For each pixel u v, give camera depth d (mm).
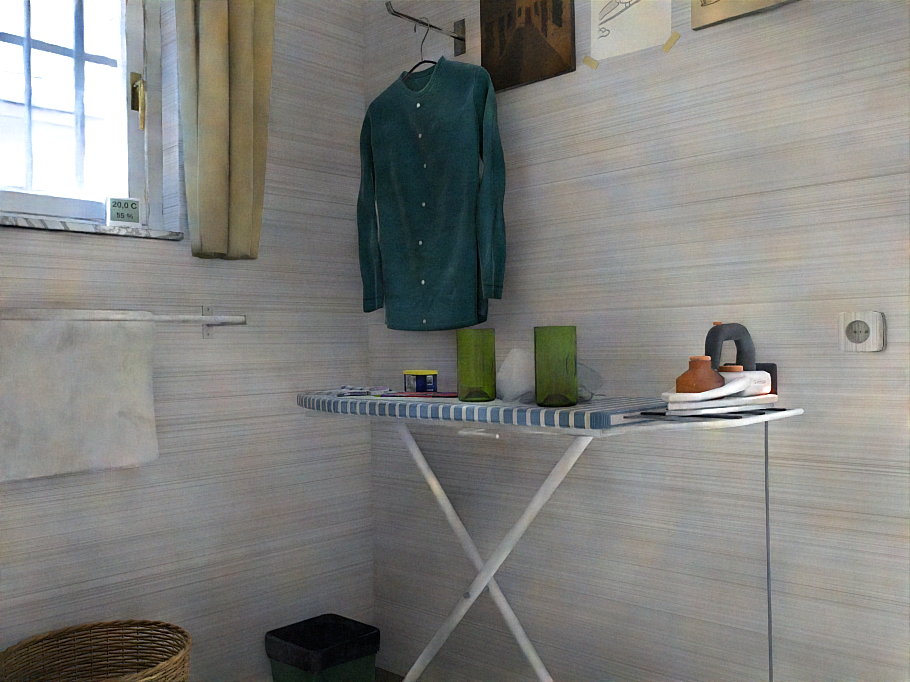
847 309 1484
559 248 1916
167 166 1987
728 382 1380
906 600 1421
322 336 2254
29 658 1648
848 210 1482
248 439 2078
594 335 1853
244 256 1962
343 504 2295
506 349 2027
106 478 1813
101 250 1816
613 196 1816
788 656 1560
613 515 1822
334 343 2284
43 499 1716
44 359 1639
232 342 2050
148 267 1894
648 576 1763
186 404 1957
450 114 1929
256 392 2098
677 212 1712
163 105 1999
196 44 1955
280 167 2165
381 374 2339
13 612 1668
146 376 1780
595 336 1851
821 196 1514
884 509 1444
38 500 1708
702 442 1677
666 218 1729
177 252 1948
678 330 1712
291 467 2171
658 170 1741
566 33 1876
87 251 1793
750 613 1611
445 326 1956
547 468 1944
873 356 1455
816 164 1520
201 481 1981
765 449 1490
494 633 2059
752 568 1608
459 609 1719
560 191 1913
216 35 1865
